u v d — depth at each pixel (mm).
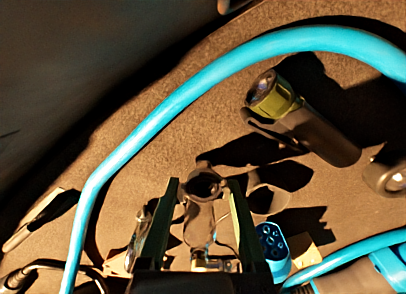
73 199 252
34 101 82
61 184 239
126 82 190
